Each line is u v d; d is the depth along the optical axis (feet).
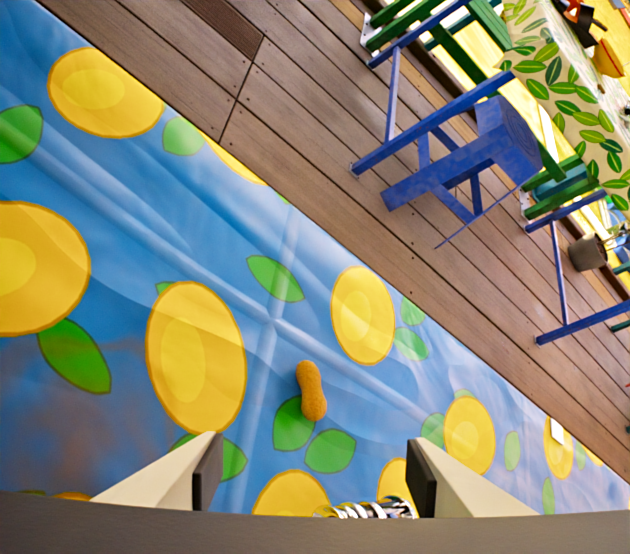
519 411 1.774
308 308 1.273
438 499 0.406
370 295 1.446
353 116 6.973
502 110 6.130
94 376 0.873
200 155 1.217
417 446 0.496
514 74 5.160
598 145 5.580
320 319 1.286
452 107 5.653
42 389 0.806
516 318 8.041
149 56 4.893
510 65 4.947
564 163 9.721
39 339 0.831
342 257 1.425
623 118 5.876
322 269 1.355
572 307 9.914
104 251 0.969
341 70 7.219
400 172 7.230
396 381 1.391
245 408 1.055
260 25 6.317
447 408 1.500
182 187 1.149
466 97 5.552
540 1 5.323
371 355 1.362
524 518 0.169
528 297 8.629
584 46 6.128
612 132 5.455
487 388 1.683
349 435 1.215
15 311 0.819
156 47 4.997
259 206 1.286
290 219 1.343
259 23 6.319
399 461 1.292
